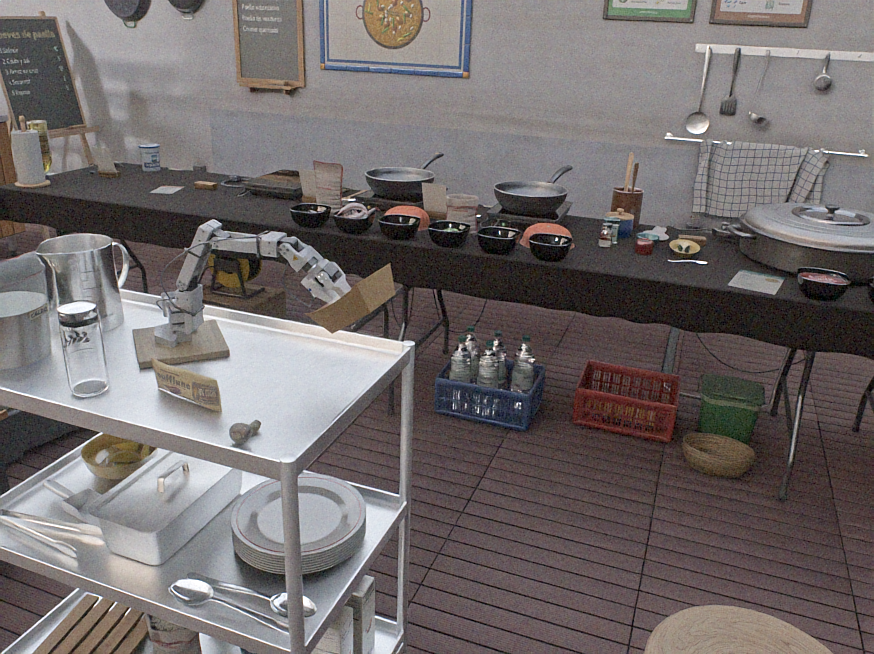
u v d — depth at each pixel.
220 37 4.769
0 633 1.927
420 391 3.283
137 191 3.390
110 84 5.204
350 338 1.518
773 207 2.770
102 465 1.679
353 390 1.337
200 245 1.367
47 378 1.337
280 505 1.534
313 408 1.271
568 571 2.234
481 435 2.949
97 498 1.575
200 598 1.345
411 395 1.504
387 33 4.357
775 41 3.676
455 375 3.051
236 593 1.364
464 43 4.222
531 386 3.112
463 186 4.535
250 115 4.890
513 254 2.668
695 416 3.152
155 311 1.653
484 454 2.826
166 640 1.562
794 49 3.656
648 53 3.904
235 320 1.609
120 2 4.866
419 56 4.338
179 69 4.961
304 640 1.208
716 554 2.325
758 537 2.410
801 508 2.564
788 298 2.333
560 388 3.354
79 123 5.277
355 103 4.596
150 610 1.313
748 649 1.130
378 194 3.172
